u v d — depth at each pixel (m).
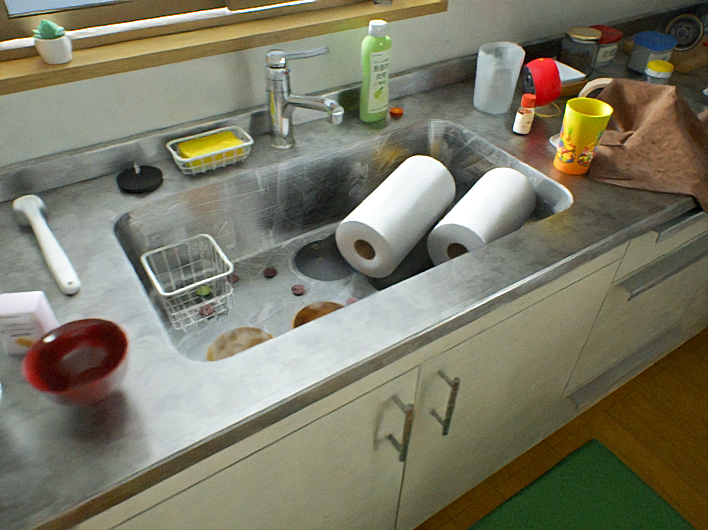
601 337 1.286
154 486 0.665
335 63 1.207
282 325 1.017
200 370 0.704
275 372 0.705
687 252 1.234
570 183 1.065
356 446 0.903
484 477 1.396
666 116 1.092
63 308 0.779
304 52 1.010
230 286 1.010
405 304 0.804
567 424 1.651
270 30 1.080
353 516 1.063
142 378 0.692
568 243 0.923
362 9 1.197
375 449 0.949
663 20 1.763
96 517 0.637
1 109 0.905
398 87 1.313
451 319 0.787
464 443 1.176
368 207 0.974
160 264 1.059
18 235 0.899
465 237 0.972
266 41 1.082
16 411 0.651
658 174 1.077
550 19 1.505
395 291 0.824
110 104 0.995
